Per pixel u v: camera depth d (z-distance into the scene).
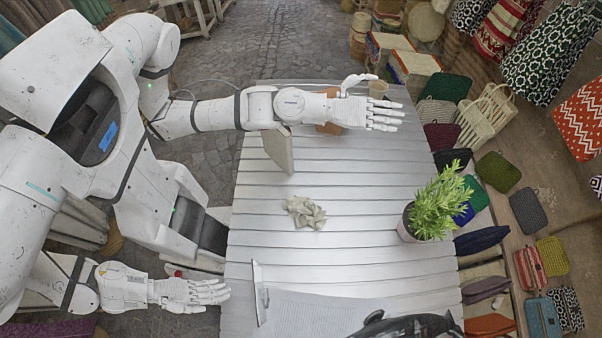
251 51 2.532
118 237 1.345
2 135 0.119
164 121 0.517
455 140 1.105
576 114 0.584
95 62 0.164
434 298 0.572
